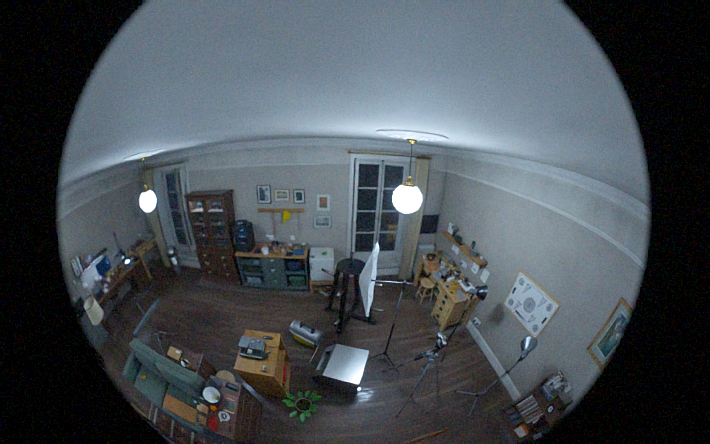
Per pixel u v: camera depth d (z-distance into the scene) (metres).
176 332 1.878
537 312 1.343
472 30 0.107
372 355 2.361
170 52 0.093
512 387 1.131
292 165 3.442
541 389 0.569
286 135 2.243
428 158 3.413
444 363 2.068
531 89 0.175
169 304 2.390
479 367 1.815
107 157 0.456
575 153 0.389
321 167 3.520
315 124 1.184
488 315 2.259
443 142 1.975
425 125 0.915
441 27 0.122
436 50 0.177
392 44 0.184
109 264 1.437
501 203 2.281
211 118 0.584
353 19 0.132
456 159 3.390
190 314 2.411
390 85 0.363
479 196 2.787
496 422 0.724
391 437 1.009
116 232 1.937
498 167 2.300
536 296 1.437
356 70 0.290
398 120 0.867
